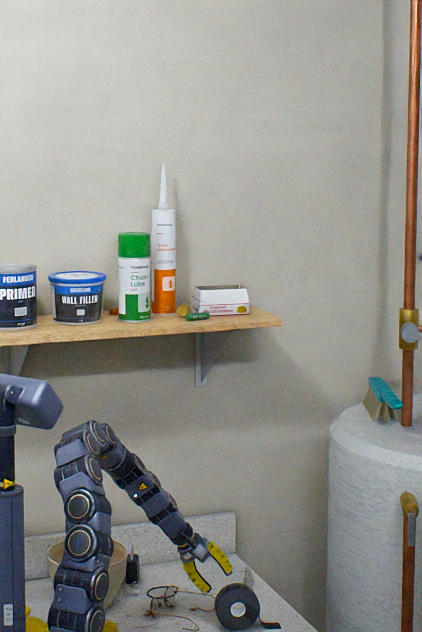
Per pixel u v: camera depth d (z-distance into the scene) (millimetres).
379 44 2599
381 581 2237
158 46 2440
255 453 2615
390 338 2691
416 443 2262
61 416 2463
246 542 2633
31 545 2452
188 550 2164
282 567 2669
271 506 2643
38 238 2405
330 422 2666
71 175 2412
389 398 2322
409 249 2335
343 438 2334
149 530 2533
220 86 2493
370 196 2634
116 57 2414
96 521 1822
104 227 2446
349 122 2598
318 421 2656
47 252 2414
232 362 2573
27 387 1724
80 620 1780
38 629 2137
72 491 1856
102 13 2394
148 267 2334
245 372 2585
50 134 2388
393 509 2203
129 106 2434
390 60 2612
